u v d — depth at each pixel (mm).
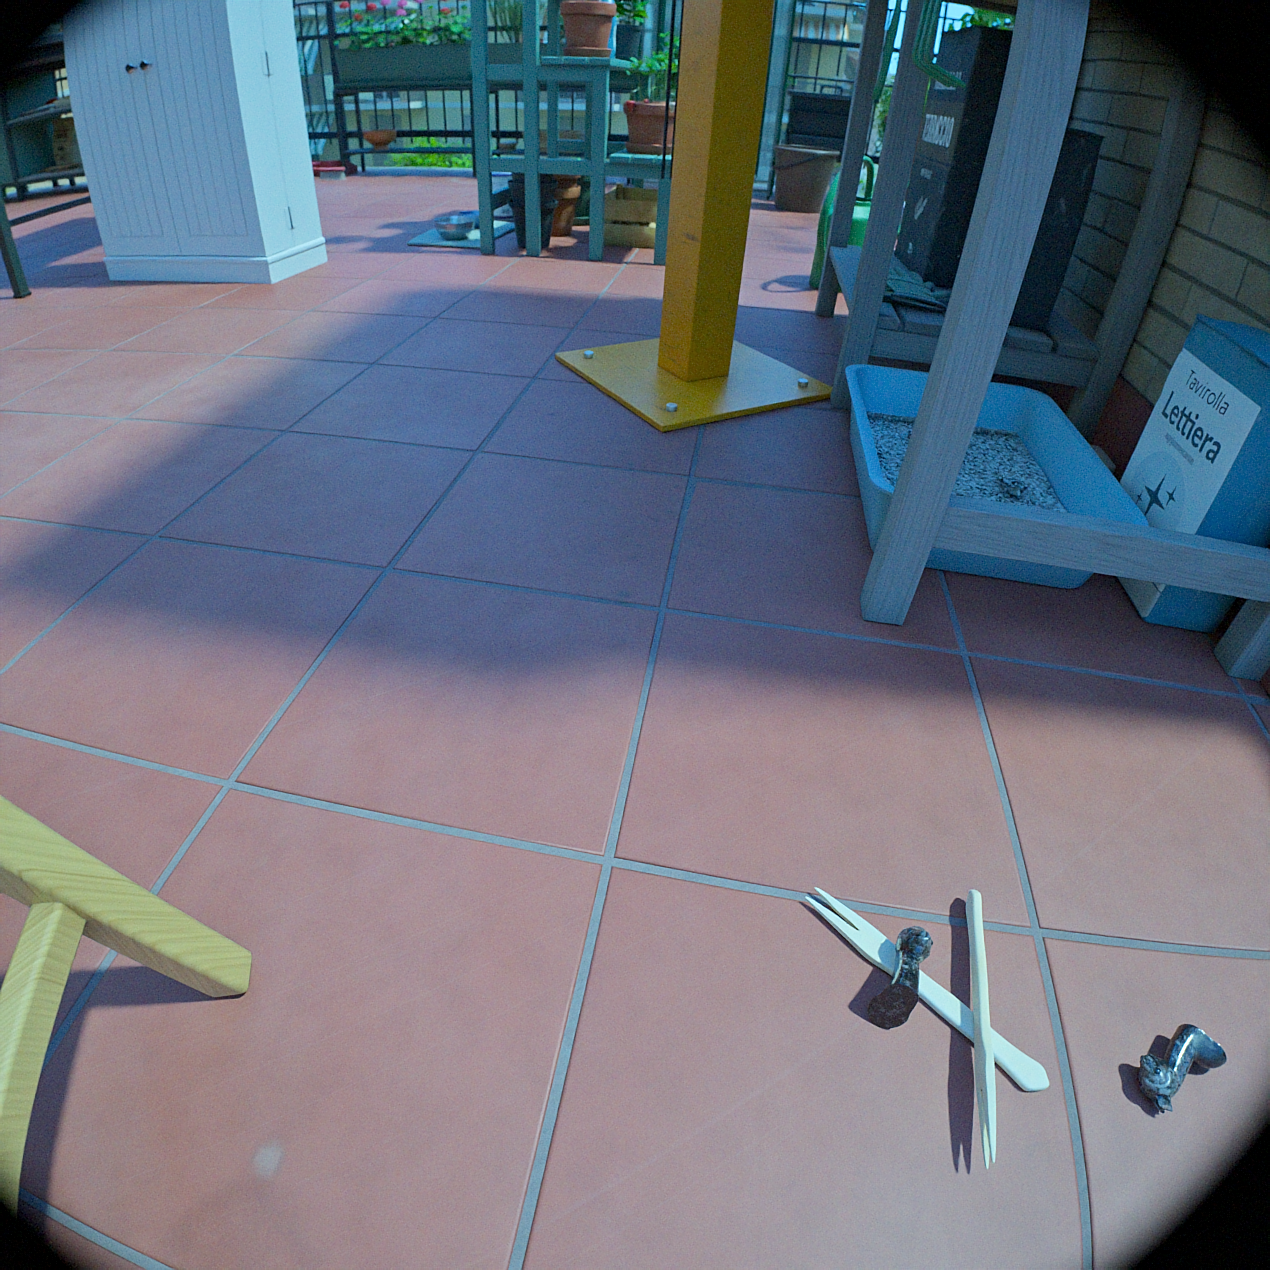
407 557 862
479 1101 415
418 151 3762
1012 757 642
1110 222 1189
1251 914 510
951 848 565
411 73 3539
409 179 3726
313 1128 396
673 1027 454
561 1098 419
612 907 519
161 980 458
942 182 1274
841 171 1541
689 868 547
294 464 1044
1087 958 489
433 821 572
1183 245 951
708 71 1005
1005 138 489
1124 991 468
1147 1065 409
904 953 468
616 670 718
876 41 1359
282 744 628
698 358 1294
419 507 955
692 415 1193
